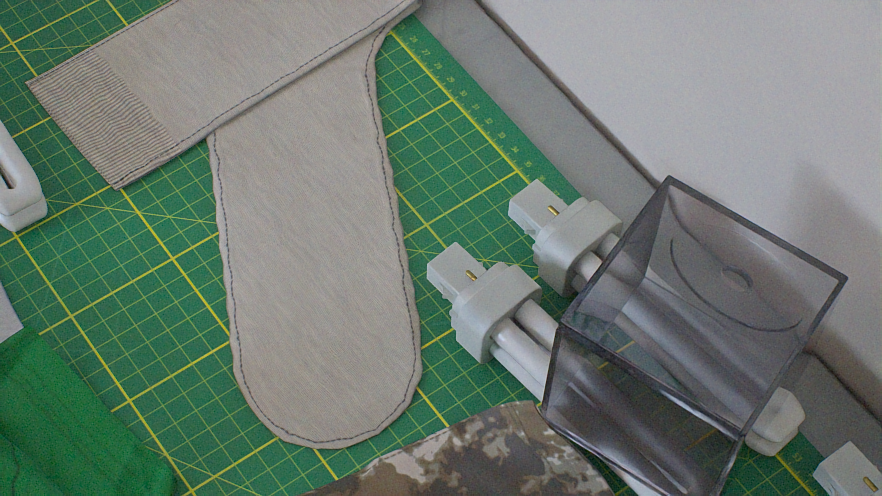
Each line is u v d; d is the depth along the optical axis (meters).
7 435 0.683
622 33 0.720
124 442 0.685
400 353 0.707
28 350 0.694
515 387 0.700
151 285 0.729
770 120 0.654
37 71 0.794
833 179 0.638
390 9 0.806
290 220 0.744
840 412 0.695
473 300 0.682
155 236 0.742
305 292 0.723
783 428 0.665
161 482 0.668
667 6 0.677
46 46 0.802
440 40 0.806
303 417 0.690
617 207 0.752
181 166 0.763
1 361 0.689
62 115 0.777
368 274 0.728
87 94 0.783
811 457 0.681
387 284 0.725
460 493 0.671
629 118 0.755
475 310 0.681
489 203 0.751
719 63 0.665
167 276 0.731
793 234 0.684
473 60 0.799
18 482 0.649
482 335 0.680
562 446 0.658
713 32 0.657
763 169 0.678
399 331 0.712
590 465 0.661
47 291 0.727
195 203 0.752
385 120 0.777
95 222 0.747
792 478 0.676
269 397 0.696
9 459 0.652
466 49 0.802
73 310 0.722
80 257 0.737
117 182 0.756
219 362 0.708
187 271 0.732
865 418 0.694
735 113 0.674
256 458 0.683
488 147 0.768
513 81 0.792
